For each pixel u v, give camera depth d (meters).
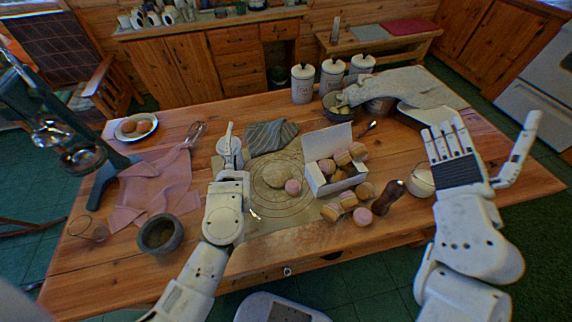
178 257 0.663
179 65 2.007
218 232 0.404
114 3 1.970
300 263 1.266
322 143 0.753
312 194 0.774
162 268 0.646
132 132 1.006
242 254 0.661
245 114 1.058
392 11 2.620
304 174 0.813
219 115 1.060
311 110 1.055
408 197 0.754
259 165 0.863
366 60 1.002
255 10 1.866
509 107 2.183
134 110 2.543
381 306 1.300
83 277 0.640
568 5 1.734
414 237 1.329
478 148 0.714
